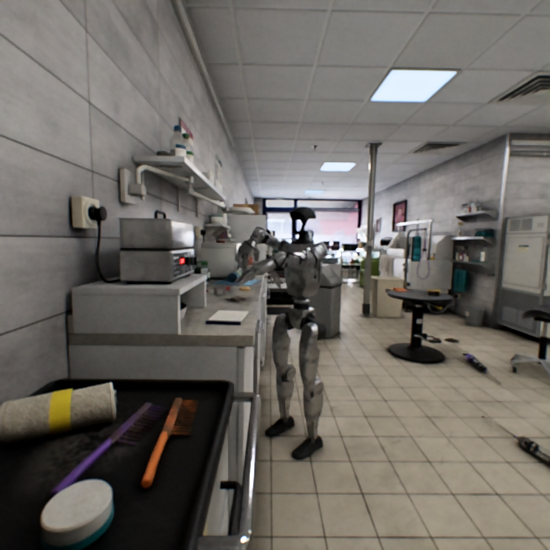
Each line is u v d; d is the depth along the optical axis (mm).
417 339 3100
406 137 4131
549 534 1206
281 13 1914
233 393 563
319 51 2302
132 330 822
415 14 1906
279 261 1245
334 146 4588
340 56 2348
